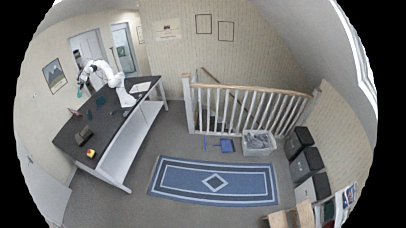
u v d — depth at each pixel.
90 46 1.911
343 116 0.732
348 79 0.469
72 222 0.768
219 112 2.938
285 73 1.983
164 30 1.840
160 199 1.312
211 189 1.390
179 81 2.537
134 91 1.712
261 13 1.362
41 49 0.577
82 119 1.308
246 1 1.306
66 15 0.695
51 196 0.697
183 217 1.147
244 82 2.314
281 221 0.790
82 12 1.032
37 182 0.496
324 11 0.263
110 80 1.099
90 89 2.812
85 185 1.325
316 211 0.625
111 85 1.118
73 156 0.864
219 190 1.372
